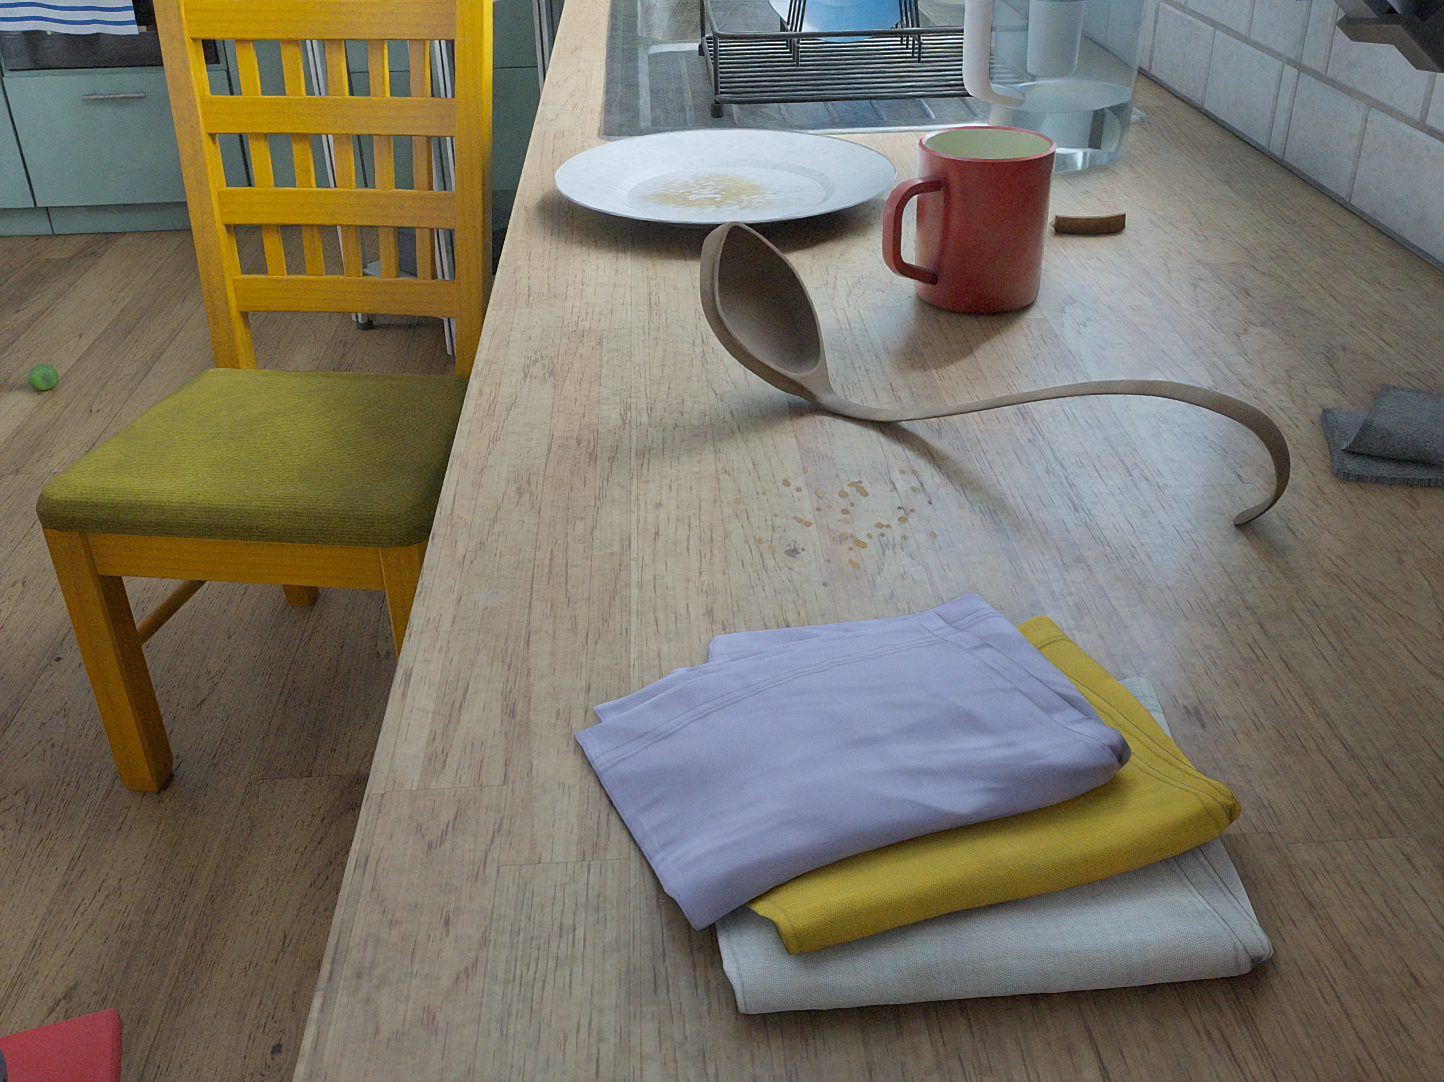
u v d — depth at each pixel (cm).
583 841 45.0
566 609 56.9
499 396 75.5
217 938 163.7
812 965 38.5
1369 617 55.3
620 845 44.8
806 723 46.2
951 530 62.0
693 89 141.7
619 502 64.8
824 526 62.5
